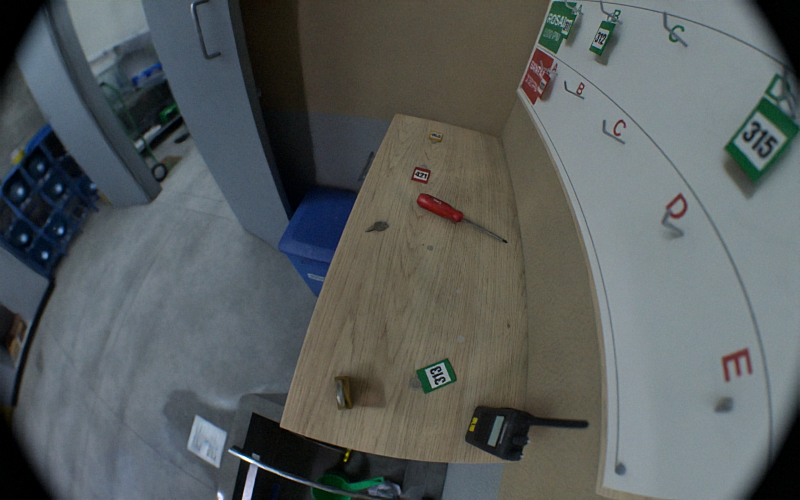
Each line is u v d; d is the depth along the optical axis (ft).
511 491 0.739
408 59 1.899
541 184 1.393
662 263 0.435
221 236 4.765
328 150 3.019
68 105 1.680
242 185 3.190
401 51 1.839
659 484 0.188
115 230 4.320
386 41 1.770
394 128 2.147
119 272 3.724
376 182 1.701
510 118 2.119
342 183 3.504
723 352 0.194
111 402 2.158
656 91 0.426
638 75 0.491
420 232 1.498
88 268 3.487
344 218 3.105
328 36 1.759
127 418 2.147
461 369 1.073
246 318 3.894
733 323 0.189
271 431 1.974
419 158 1.914
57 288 2.790
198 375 3.112
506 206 1.726
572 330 0.847
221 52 1.370
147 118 5.902
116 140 3.232
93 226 4.211
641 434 0.320
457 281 1.340
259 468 1.634
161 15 1.082
